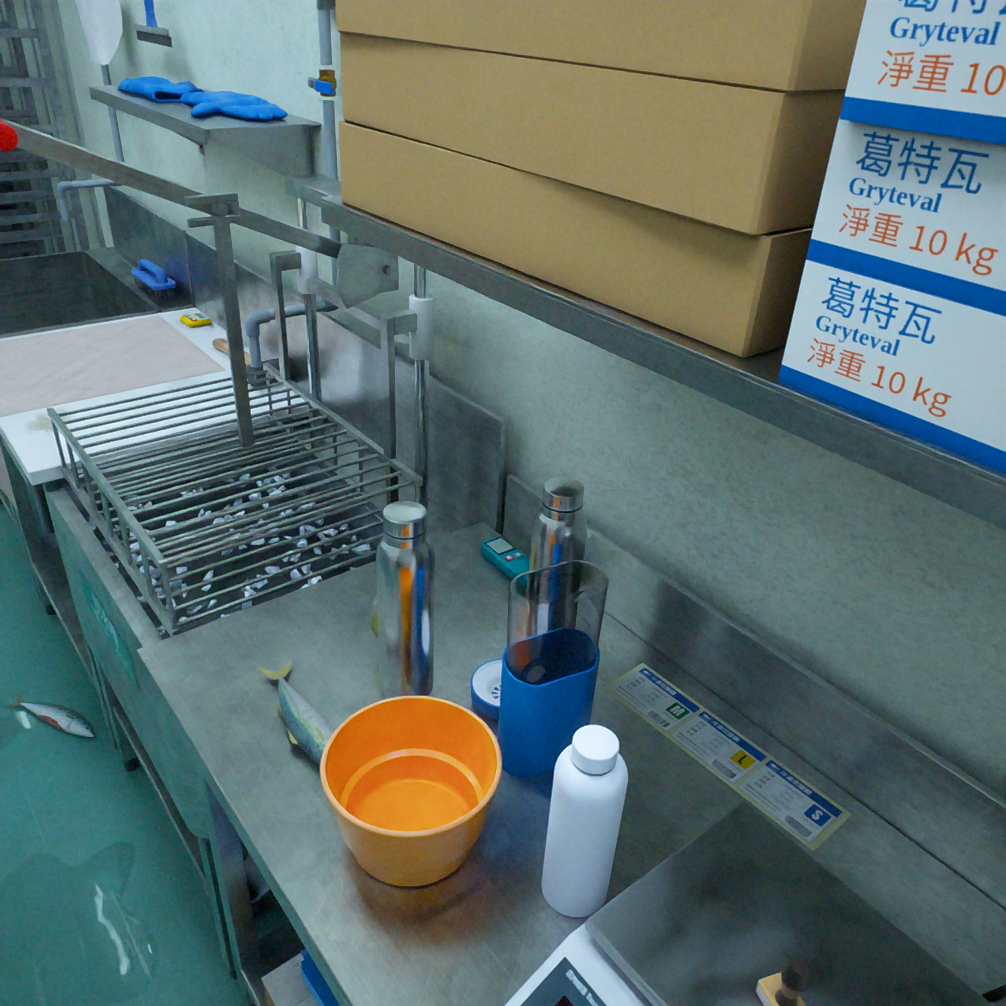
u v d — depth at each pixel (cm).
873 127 47.1
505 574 138.2
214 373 202.1
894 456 50.5
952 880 93.3
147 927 170.3
